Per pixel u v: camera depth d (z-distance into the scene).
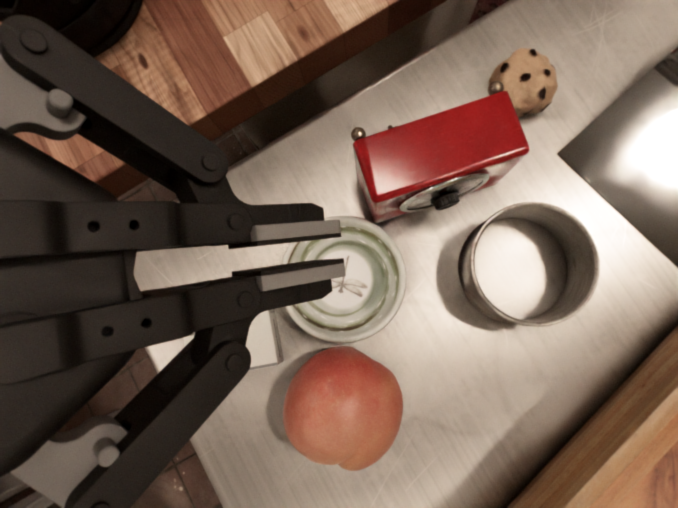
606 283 0.324
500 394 0.322
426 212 0.343
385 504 0.320
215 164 0.125
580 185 0.334
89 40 0.346
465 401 0.323
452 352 0.328
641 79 0.326
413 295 0.336
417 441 0.323
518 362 0.323
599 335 0.320
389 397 0.270
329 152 0.356
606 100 0.340
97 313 0.101
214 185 0.131
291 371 0.338
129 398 1.263
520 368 0.323
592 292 0.282
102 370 0.107
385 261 0.329
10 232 0.090
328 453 0.259
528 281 0.329
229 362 0.125
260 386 0.339
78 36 0.339
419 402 0.326
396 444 0.324
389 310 0.316
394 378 0.288
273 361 0.318
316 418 0.259
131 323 0.106
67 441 0.107
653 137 0.324
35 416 0.098
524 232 0.334
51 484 0.105
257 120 0.917
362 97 0.359
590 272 0.290
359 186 0.350
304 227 0.147
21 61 0.098
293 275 0.143
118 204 0.105
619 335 0.319
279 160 0.359
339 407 0.258
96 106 0.107
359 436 0.258
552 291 0.327
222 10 0.369
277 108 0.917
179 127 0.120
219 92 0.360
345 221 0.325
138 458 0.110
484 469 0.317
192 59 0.366
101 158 0.363
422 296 0.335
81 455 0.109
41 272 0.100
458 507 0.315
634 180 0.326
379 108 0.356
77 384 0.103
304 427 0.263
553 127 0.341
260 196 0.357
